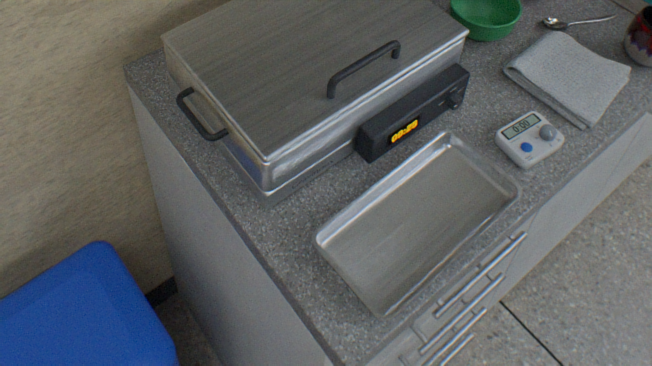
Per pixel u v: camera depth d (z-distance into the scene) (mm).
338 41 920
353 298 778
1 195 1069
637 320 1613
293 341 866
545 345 1565
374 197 872
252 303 979
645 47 1033
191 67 877
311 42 917
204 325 1495
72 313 1066
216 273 1117
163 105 995
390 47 866
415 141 952
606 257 1736
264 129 801
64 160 1119
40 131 1044
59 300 1082
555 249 1751
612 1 1196
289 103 833
